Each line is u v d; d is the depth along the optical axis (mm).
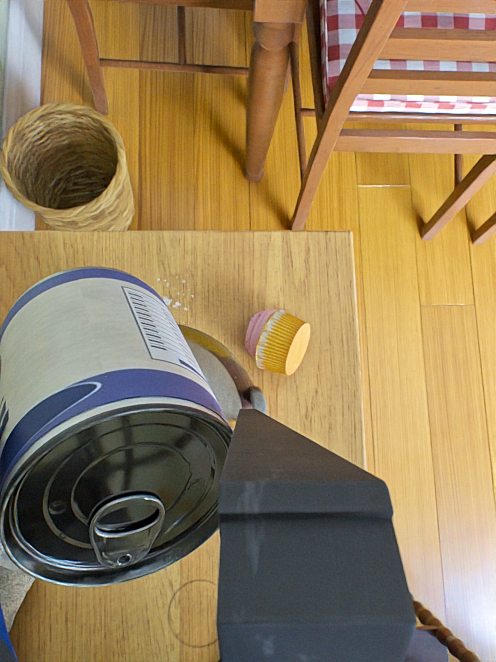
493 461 1281
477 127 1433
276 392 541
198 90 1403
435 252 1365
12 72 1217
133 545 179
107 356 167
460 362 1318
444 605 1218
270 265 563
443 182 1399
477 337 1332
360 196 1379
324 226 1359
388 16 604
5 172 1045
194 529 192
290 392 542
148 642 494
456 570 1233
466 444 1284
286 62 910
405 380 1302
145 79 1400
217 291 555
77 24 1061
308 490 78
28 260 549
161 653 493
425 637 1016
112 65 1189
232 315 552
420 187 1393
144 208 1339
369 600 67
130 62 1188
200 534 190
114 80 1394
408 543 1237
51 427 147
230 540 74
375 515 75
